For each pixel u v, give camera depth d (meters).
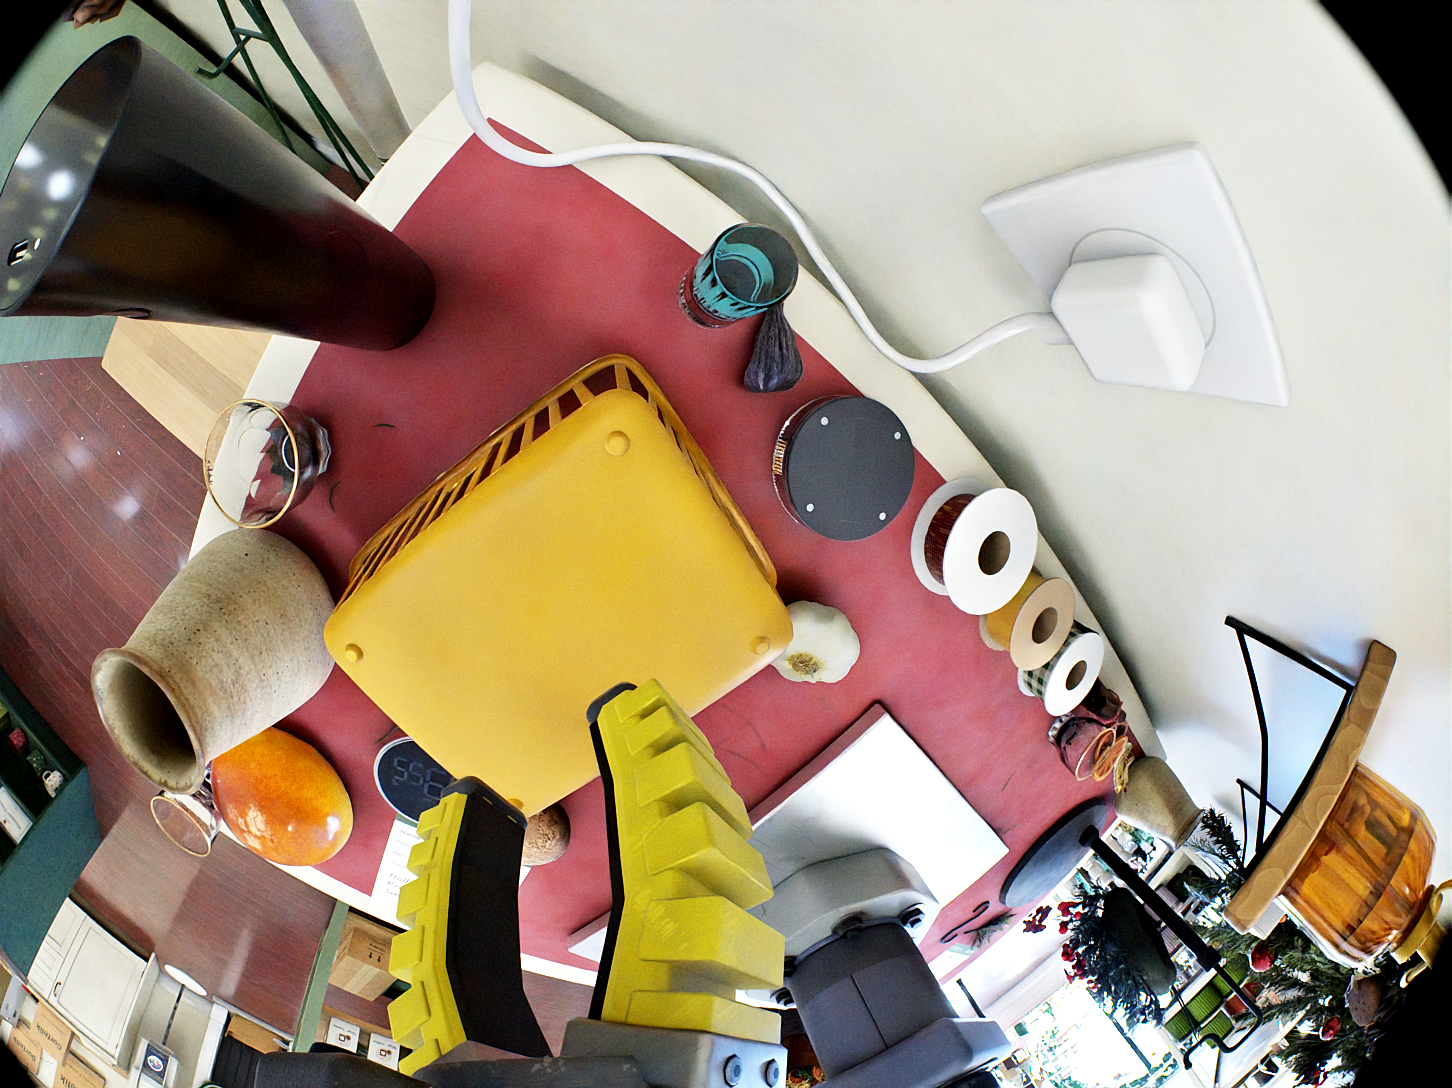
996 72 0.074
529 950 0.325
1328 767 0.078
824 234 0.212
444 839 0.098
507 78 0.158
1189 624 0.242
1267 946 0.239
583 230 0.193
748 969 0.056
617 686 0.111
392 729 0.243
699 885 0.069
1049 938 2.558
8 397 0.435
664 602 0.165
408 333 0.180
